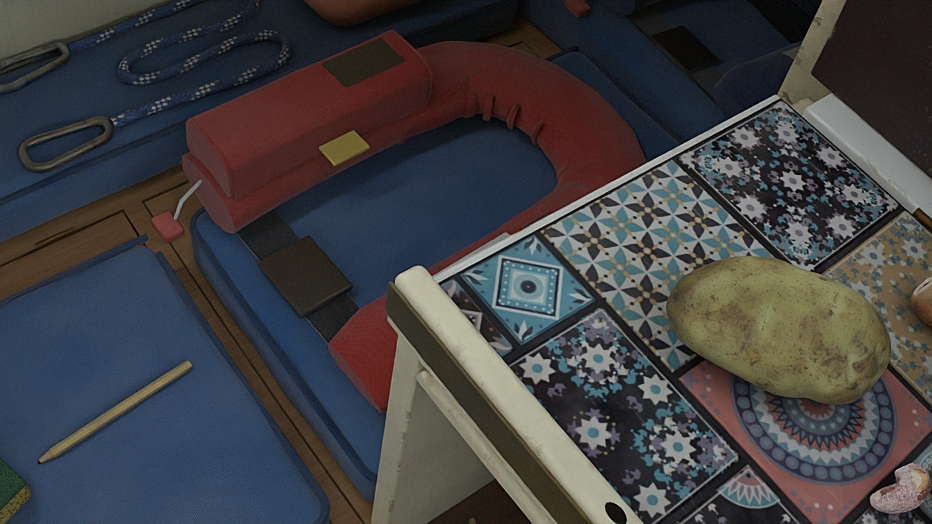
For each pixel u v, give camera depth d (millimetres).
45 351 786
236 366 812
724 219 501
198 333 823
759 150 538
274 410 865
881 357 413
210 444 760
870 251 502
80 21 1020
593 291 462
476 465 657
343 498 822
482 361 410
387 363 770
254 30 1069
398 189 949
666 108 1105
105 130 935
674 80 1110
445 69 980
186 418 770
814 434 426
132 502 715
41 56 1017
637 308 457
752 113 560
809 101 611
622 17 1171
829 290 417
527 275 461
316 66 899
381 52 922
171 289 851
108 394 770
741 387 437
